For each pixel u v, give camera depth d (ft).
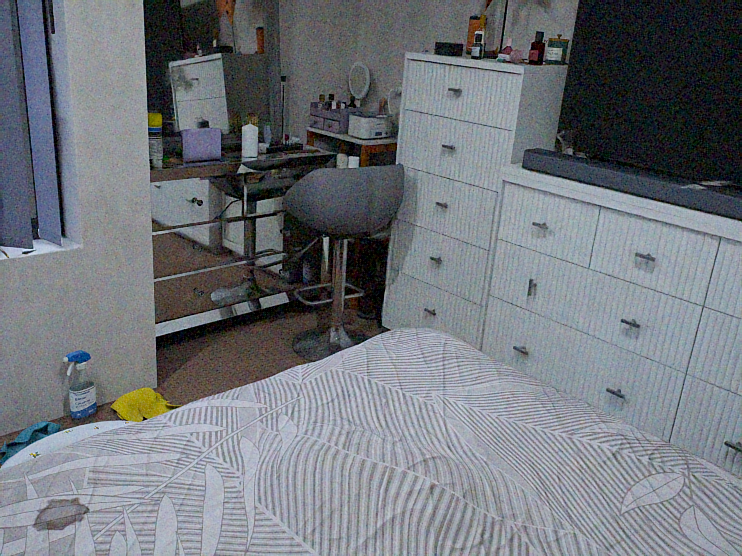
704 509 4.495
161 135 9.324
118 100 7.816
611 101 8.242
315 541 3.886
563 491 4.567
